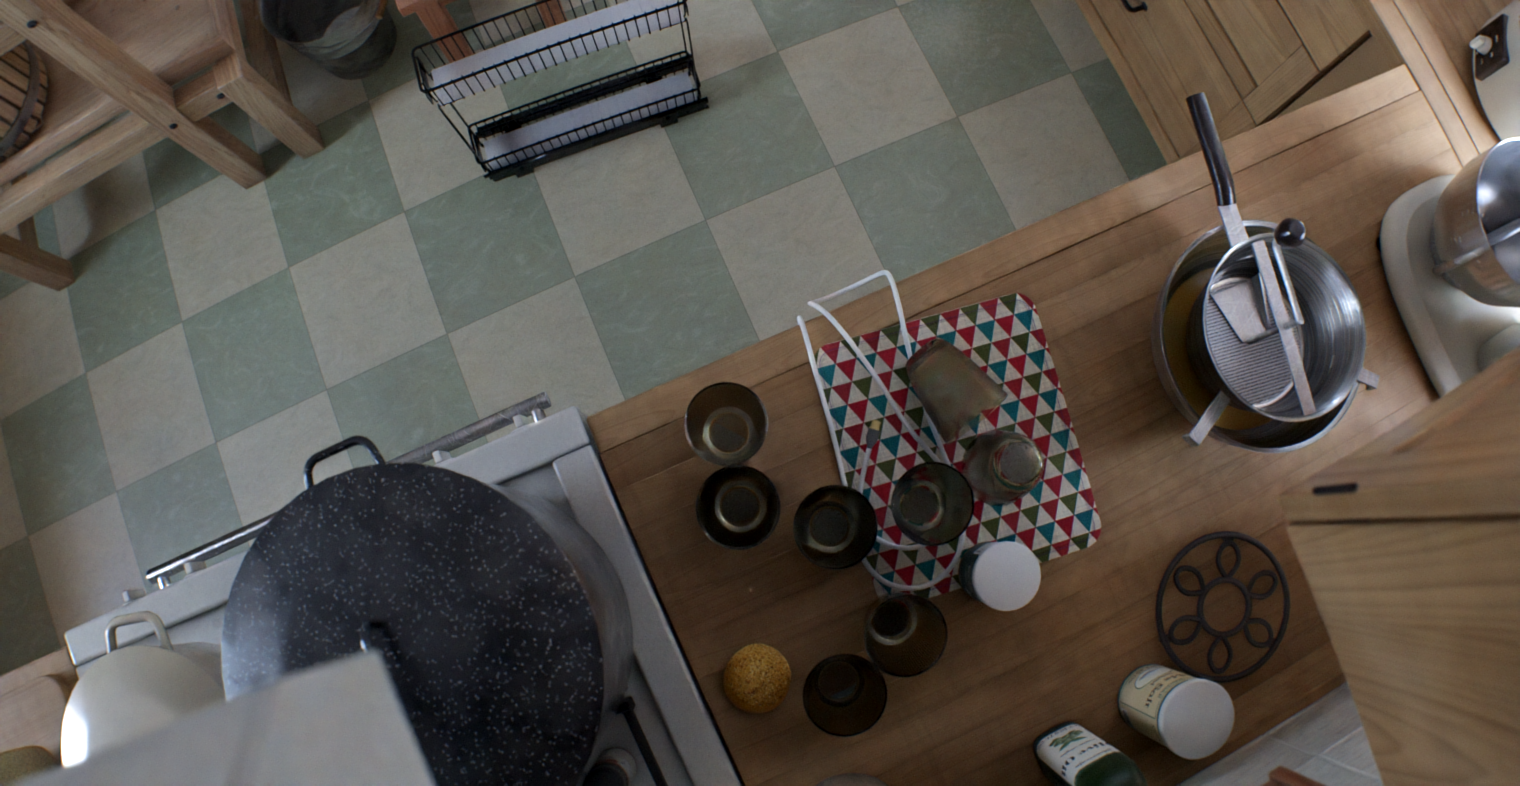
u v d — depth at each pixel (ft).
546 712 2.424
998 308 3.602
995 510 3.474
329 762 0.821
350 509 2.518
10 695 3.248
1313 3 4.355
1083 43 7.030
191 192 6.806
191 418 6.506
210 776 0.720
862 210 6.785
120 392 6.534
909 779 3.316
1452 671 1.435
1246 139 3.744
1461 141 3.763
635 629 3.391
